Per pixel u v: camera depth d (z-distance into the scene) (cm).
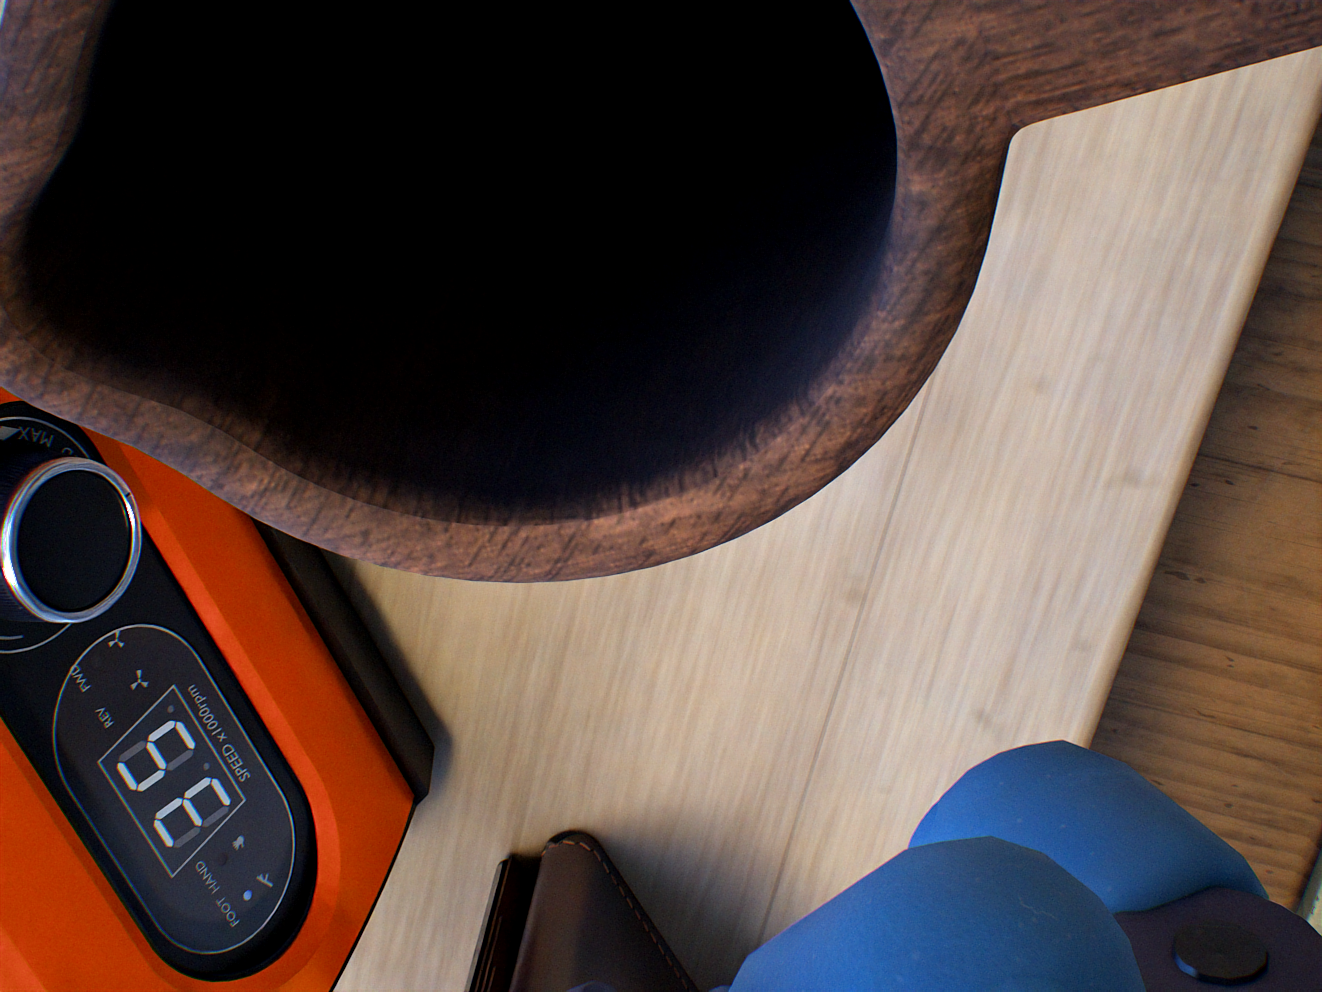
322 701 64.0
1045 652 64.3
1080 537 62.8
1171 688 101.6
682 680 65.8
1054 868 21.6
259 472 41.9
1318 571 98.7
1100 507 62.4
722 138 50.3
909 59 38.5
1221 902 26.2
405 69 50.3
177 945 61.9
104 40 39.7
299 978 63.0
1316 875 108.7
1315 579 98.9
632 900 68.7
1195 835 26.6
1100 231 59.3
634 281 46.6
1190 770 103.2
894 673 65.0
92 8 38.9
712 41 52.7
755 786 67.0
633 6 53.4
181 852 61.8
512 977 65.4
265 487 42.0
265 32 47.6
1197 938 25.8
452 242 47.0
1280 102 57.5
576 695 66.3
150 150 44.1
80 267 42.1
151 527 60.8
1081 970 21.1
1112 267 59.7
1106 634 63.9
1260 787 103.2
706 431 42.4
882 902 21.3
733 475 41.6
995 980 20.9
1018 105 38.7
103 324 42.0
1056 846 26.6
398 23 51.0
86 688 60.2
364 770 64.7
